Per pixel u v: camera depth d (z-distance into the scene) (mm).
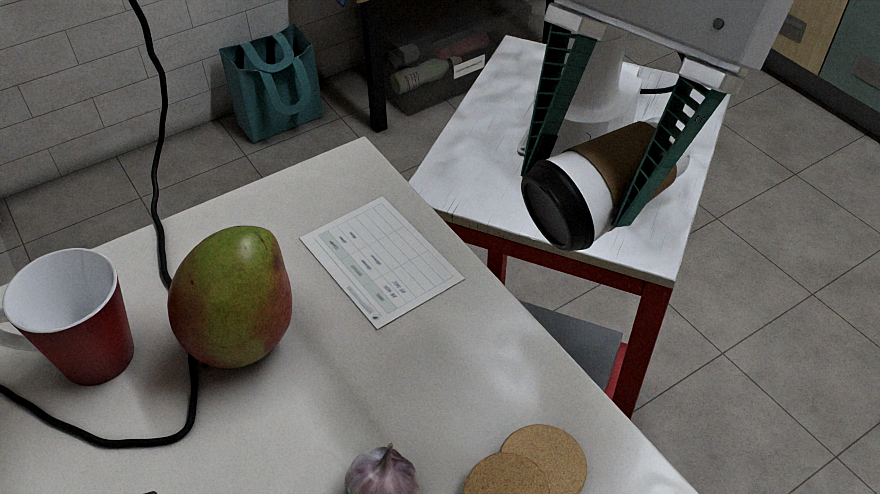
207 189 2123
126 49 2039
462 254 818
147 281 795
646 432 1628
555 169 507
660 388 1698
